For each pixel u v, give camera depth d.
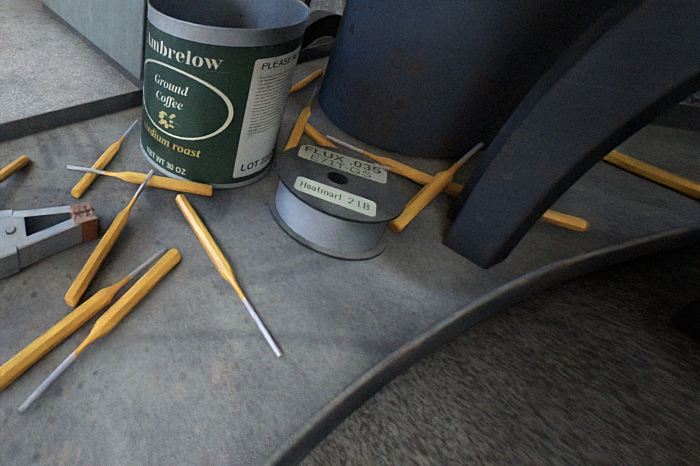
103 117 0.528
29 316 0.295
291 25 0.342
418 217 0.394
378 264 0.345
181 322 0.294
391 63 0.440
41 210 0.348
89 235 0.347
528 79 0.424
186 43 0.352
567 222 0.379
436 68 0.419
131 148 0.471
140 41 0.727
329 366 0.275
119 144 0.464
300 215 0.355
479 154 0.486
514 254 0.368
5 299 0.306
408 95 0.441
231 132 0.381
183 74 0.366
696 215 0.433
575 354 0.450
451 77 0.419
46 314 0.297
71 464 0.230
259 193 0.412
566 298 0.497
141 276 0.325
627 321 0.489
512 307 0.476
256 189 0.417
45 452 0.234
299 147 0.404
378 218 0.325
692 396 0.447
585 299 0.500
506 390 0.411
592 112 0.287
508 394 0.409
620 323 0.486
